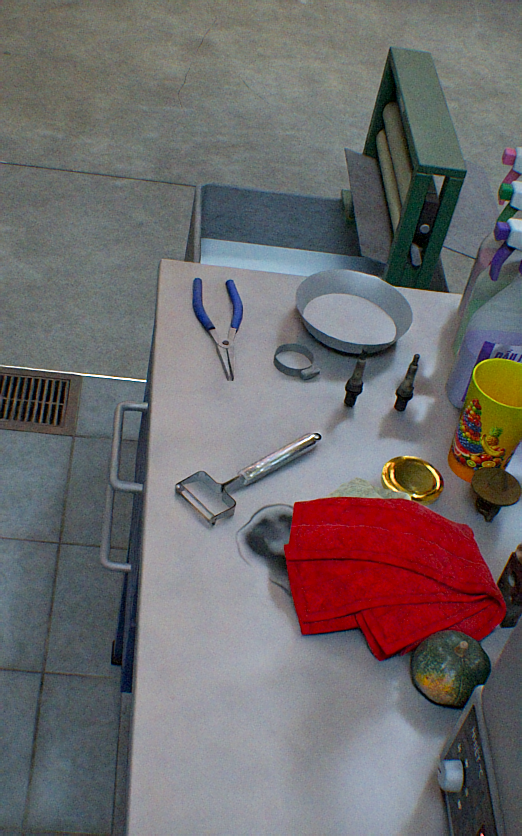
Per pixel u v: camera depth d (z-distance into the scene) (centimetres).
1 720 194.5
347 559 111.1
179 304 144.8
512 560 112.2
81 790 187.5
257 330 143.4
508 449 125.4
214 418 130.5
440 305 153.4
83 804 185.8
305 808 97.1
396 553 110.8
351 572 110.4
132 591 132.3
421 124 169.8
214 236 219.6
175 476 123.0
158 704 102.3
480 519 125.4
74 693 200.7
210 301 146.2
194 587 112.5
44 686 200.8
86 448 244.5
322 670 107.7
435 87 179.7
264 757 100.1
